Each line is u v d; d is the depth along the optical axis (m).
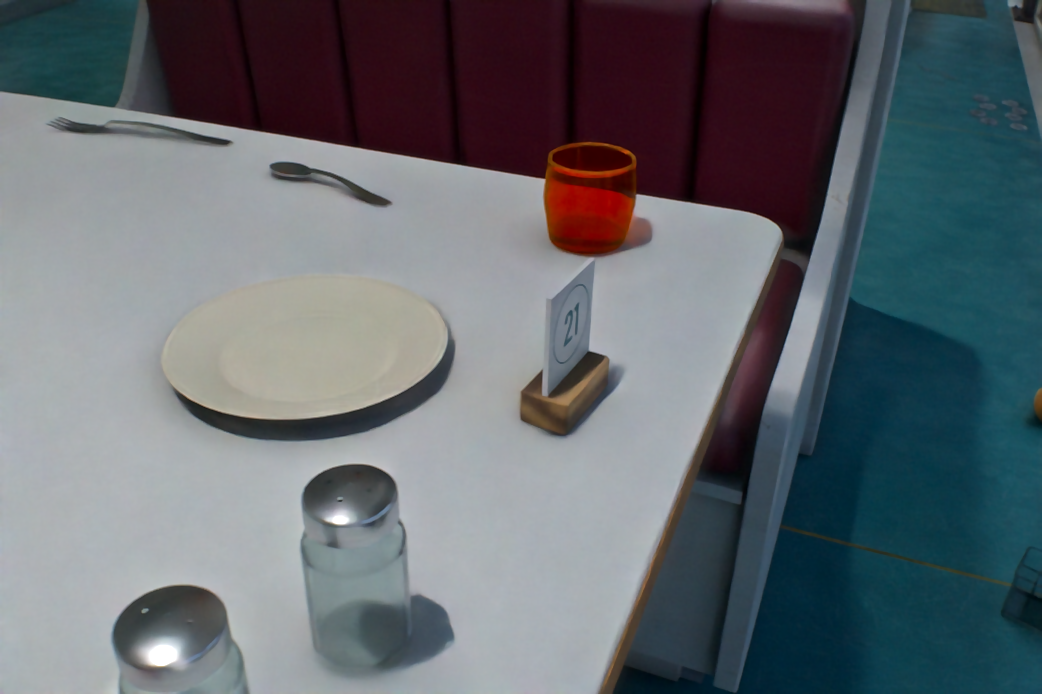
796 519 1.585
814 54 1.232
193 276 0.697
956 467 1.708
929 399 1.891
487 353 0.612
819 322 1.165
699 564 1.122
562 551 0.459
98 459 0.514
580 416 0.549
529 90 1.417
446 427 0.543
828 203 1.283
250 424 0.543
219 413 0.552
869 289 2.286
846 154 1.277
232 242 0.746
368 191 0.825
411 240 0.755
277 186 0.845
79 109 1.023
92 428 0.538
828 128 1.287
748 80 1.284
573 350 0.551
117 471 0.506
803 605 1.422
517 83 1.418
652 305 0.670
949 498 1.634
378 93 1.526
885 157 3.063
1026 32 4.695
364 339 0.613
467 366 0.598
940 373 1.973
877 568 1.490
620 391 0.577
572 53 1.390
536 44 1.371
